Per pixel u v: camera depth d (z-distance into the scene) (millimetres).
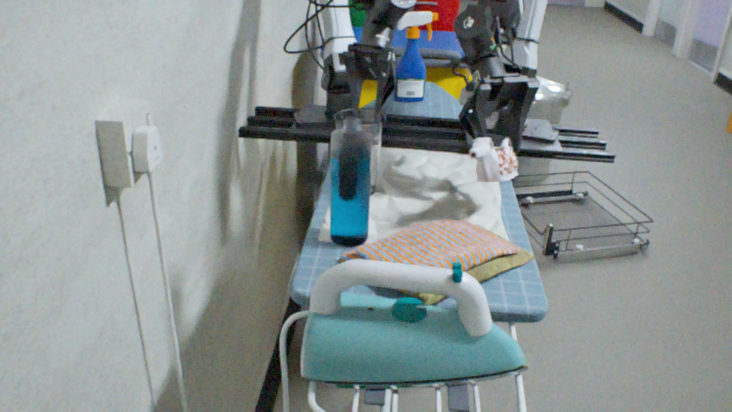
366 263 725
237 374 1564
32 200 634
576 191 3353
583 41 6727
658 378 2078
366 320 736
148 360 973
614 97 4924
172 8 974
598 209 3173
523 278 928
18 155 605
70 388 735
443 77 1943
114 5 781
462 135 1412
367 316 743
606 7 8660
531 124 1455
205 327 1266
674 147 3997
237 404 1584
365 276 720
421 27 2208
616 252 2760
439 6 2156
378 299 774
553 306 2420
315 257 959
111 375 844
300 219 2421
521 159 3357
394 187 1188
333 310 744
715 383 2064
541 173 3433
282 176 1990
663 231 2991
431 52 1815
